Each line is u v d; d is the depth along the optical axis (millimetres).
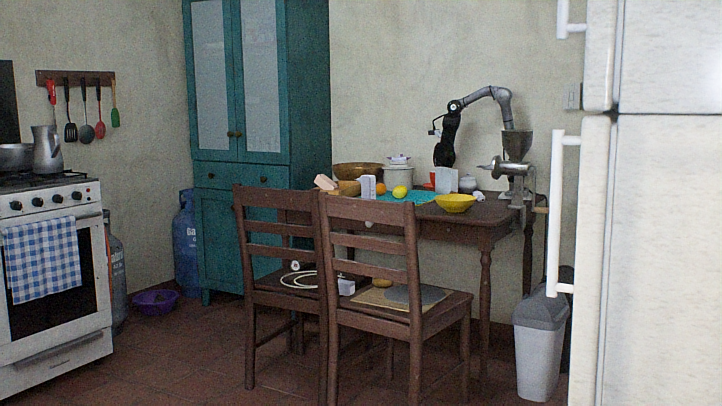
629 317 1180
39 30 3101
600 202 1175
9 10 2968
